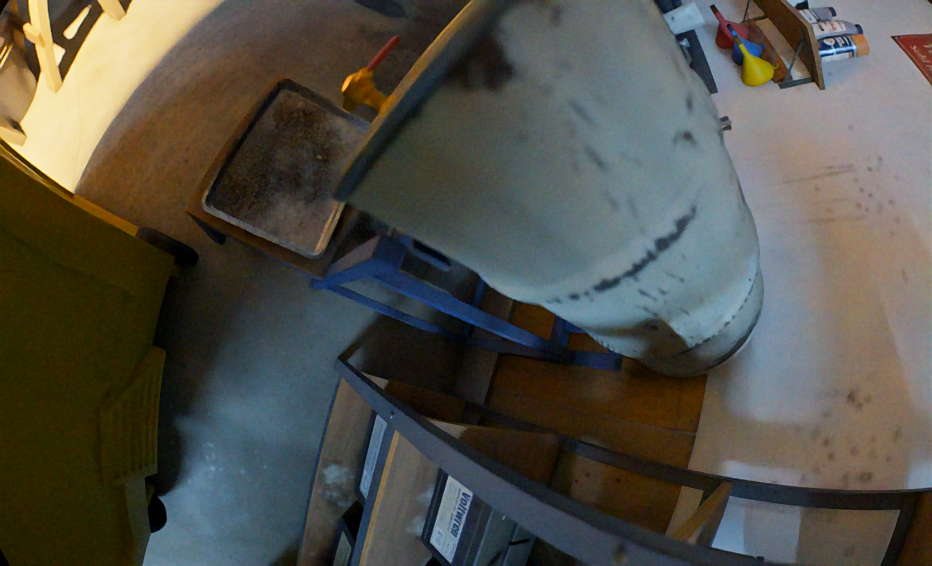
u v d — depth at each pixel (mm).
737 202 265
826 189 411
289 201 543
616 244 225
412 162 167
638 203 200
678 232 215
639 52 141
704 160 197
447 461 337
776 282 479
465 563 348
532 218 205
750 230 323
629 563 148
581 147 167
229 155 438
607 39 130
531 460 629
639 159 179
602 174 182
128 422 272
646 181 190
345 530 655
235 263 708
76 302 147
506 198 191
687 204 204
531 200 192
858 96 318
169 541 390
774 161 539
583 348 808
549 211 200
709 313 331
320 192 585
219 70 619
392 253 329
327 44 861
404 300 1050
